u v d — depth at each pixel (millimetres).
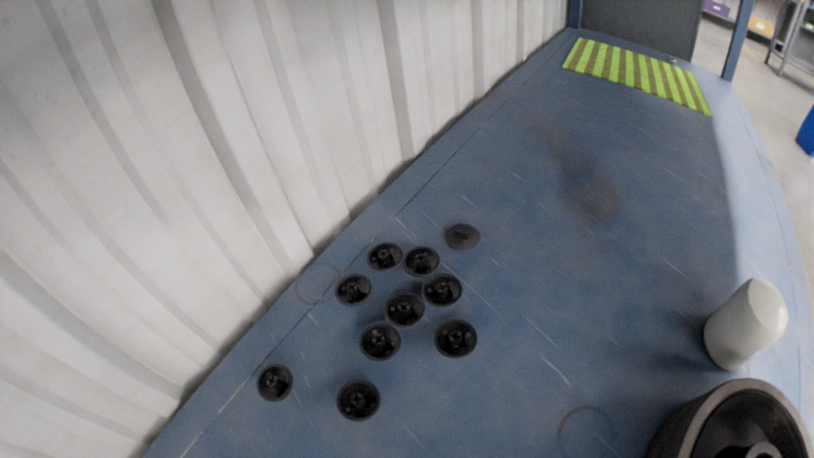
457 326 322
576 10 994
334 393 299
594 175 465
